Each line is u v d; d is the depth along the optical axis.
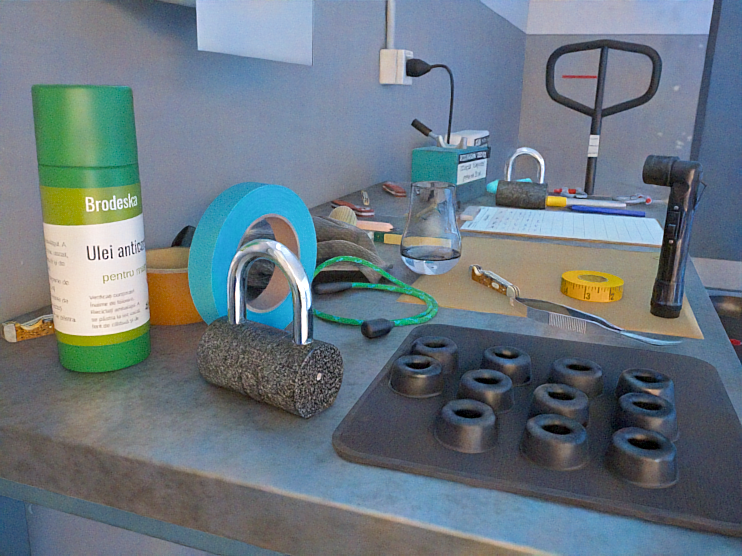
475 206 1.142
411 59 1.440
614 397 0.456
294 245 0.571
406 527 0.328
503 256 0.852
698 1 3.337
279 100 1.027
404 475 0.364
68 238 0.453
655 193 3.620
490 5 2.558
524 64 3.678
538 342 0.554
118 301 0.474
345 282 0.684
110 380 0.471
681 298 0.629
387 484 0.355
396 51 1.422
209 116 0.853
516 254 0.867
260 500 0.354
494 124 2.956
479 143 1.726
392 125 1.573
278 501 0.350
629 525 0.327
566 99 2.223
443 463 0.370
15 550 0.525
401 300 0.666
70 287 0.463
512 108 3.433
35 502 0.459
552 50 3.614
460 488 0.354
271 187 0.528
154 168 0.760
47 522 0.664
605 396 0.458
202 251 0.492
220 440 0.395
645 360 0.522
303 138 1.123
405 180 1.728
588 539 0.316
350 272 0.764
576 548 0.309
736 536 0.320
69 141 0.436
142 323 0.496
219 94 0.869
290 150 1.082
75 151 0.438
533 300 0.643
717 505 0.338
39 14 0.587
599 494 0.345
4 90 0.562
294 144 1.093
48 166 0.445
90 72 0.652
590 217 1.124
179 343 0.541
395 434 0.400
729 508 0.336
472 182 1.288
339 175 1.294
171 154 0.787
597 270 0.798
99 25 0.656
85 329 0.470
